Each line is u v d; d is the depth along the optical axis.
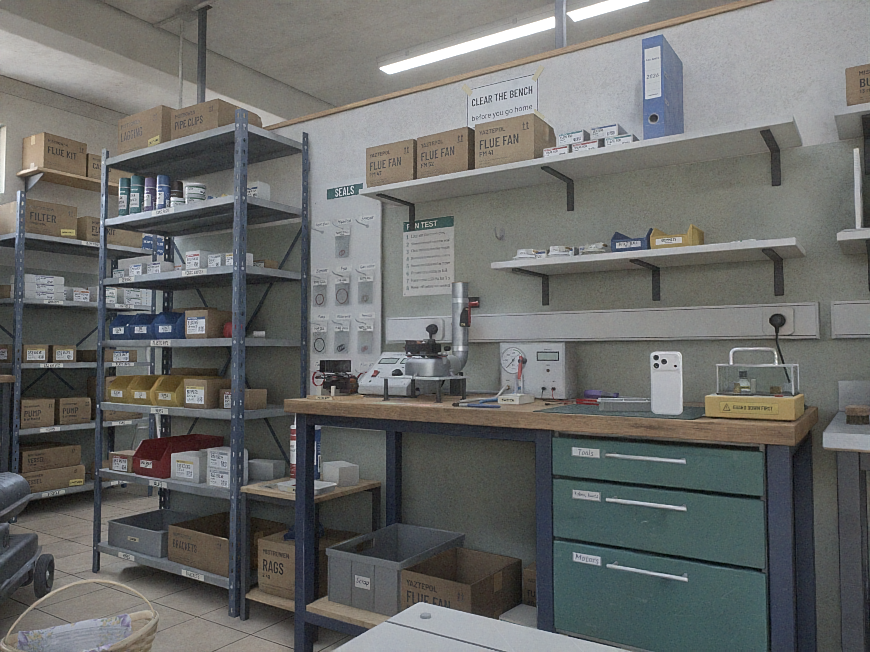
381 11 3.653
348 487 2.577
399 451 2.626
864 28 1.868
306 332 2.953
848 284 1.866
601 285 2.254
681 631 1.540
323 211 2.916
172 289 3.481
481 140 2.266
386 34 3.917
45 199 4.770
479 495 2.477
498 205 2.481
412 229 2.679
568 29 3.859
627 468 1.622
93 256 5.022
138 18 3.711
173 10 3.638
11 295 4.246
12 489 2.846
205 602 2.749
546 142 2.260
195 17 3.629
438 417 1.876
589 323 2.230
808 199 1.928
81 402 4.439
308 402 2.147
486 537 2.454
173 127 3.007
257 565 2.771
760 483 1.462
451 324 2.457
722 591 1.496
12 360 4.086
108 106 5.052
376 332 2.730
